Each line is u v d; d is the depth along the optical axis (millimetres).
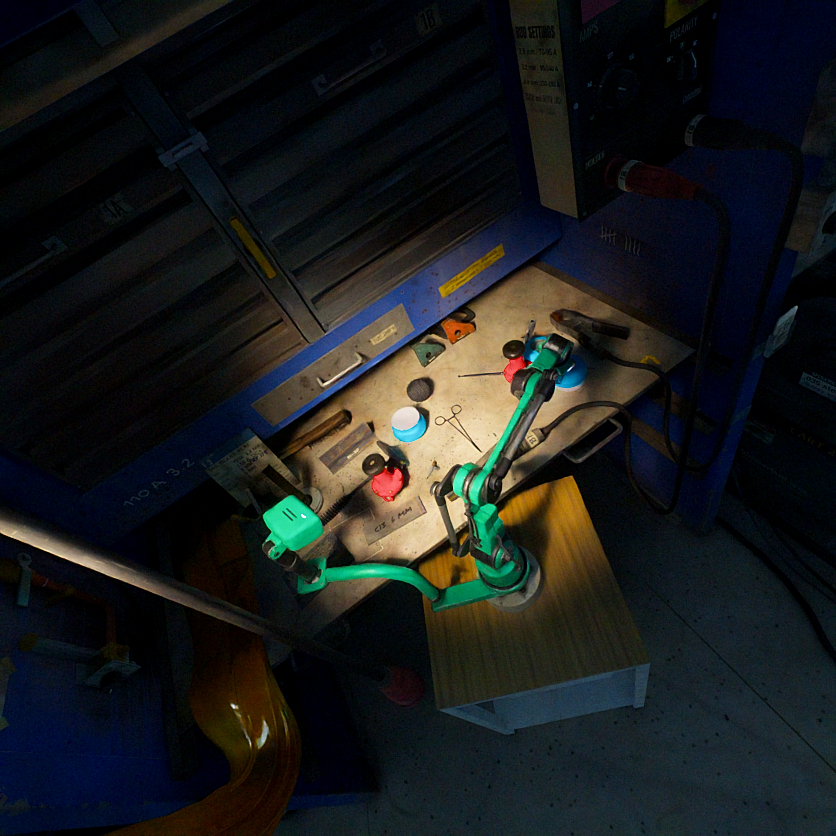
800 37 564
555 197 704
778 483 1435
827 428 1108
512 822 1348
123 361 886
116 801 733
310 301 1001
